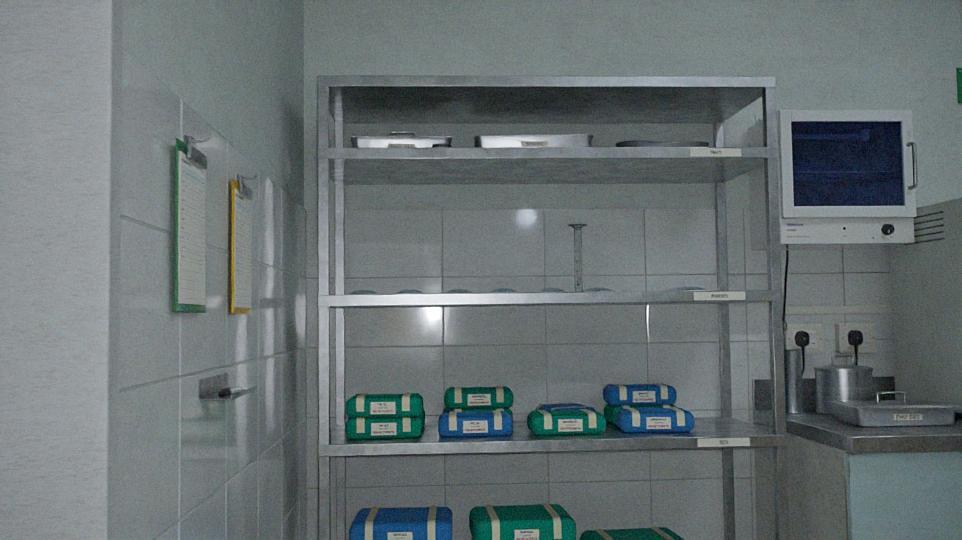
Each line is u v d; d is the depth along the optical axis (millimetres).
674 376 2694
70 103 1012
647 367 2692
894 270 2660
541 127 2720
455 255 2676
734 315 2716
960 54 2812
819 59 2784
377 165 2340
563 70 2734
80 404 994
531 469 2653
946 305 2394
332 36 2698
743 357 2710
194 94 1414
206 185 1461
